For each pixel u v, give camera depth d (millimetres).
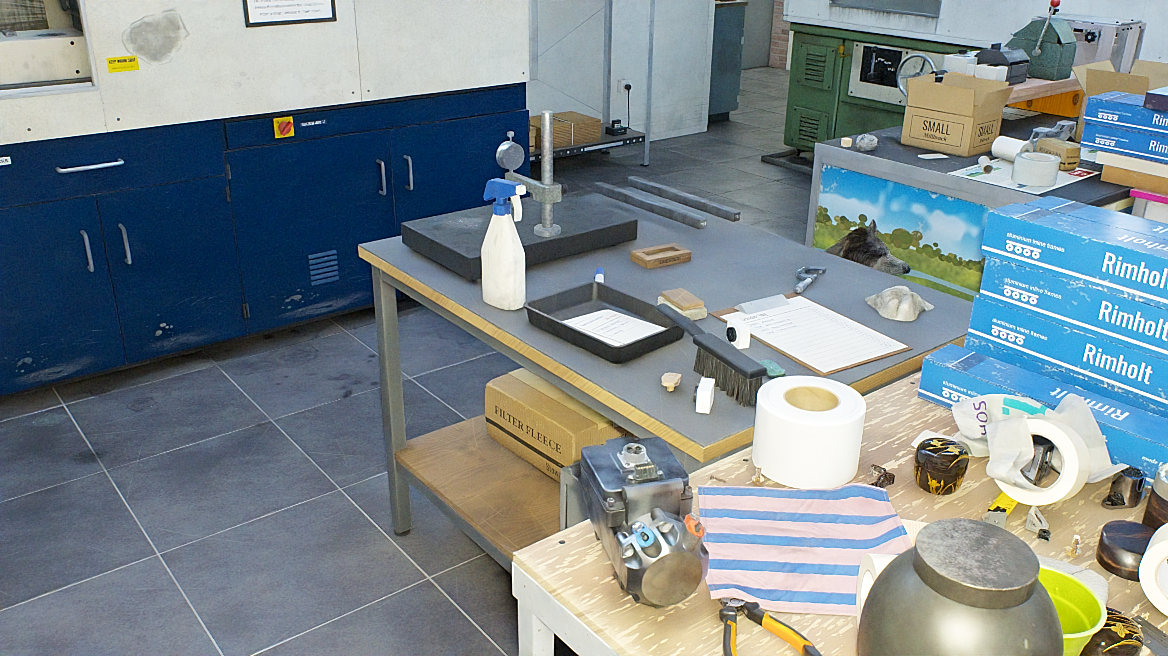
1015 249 1612
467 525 2272
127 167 3169
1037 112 3937
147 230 3272
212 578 2446
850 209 3377
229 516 2687
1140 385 1504
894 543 1259
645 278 2138
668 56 6643
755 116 7583
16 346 3137
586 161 6256
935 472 1373
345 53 3461
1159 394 1485
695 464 1552
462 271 2097
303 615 2326
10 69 2979
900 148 3351
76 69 3089
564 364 1746
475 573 2477
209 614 2325
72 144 3049
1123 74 3269
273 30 3282
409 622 2309
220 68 3216
